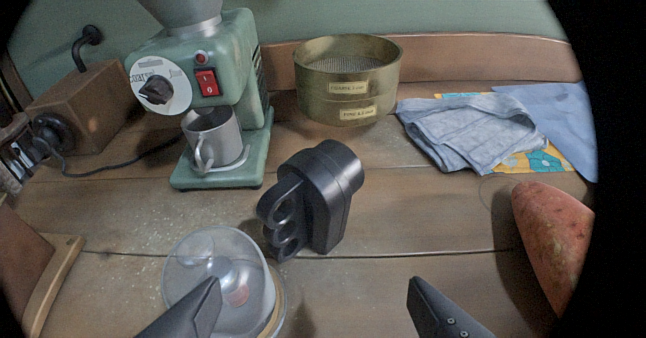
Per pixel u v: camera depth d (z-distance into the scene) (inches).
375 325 8.95
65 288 11.10
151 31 19.91
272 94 21.71
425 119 15.01
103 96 18.84
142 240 12.70
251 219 12.89
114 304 10.43
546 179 12.31
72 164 18.19
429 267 10.17
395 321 8.95
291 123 18.41
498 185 12.51
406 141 15.68
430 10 17.70
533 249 8.57
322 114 14.58
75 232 13.49
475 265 9.91
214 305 4.88
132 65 10.15
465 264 10.01
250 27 13.26
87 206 14.84
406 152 15.01
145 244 12.51
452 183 13.00
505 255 9.97
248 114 15.11
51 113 16.17
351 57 17.18
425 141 14.79
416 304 4.51
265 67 20.60
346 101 13.49
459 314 3.73
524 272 9.33
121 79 20.79
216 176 13.68
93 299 10.65
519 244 10.18
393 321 8.96
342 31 19.31
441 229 11.27
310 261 11.00
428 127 14.63
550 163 12.98
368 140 16.14
